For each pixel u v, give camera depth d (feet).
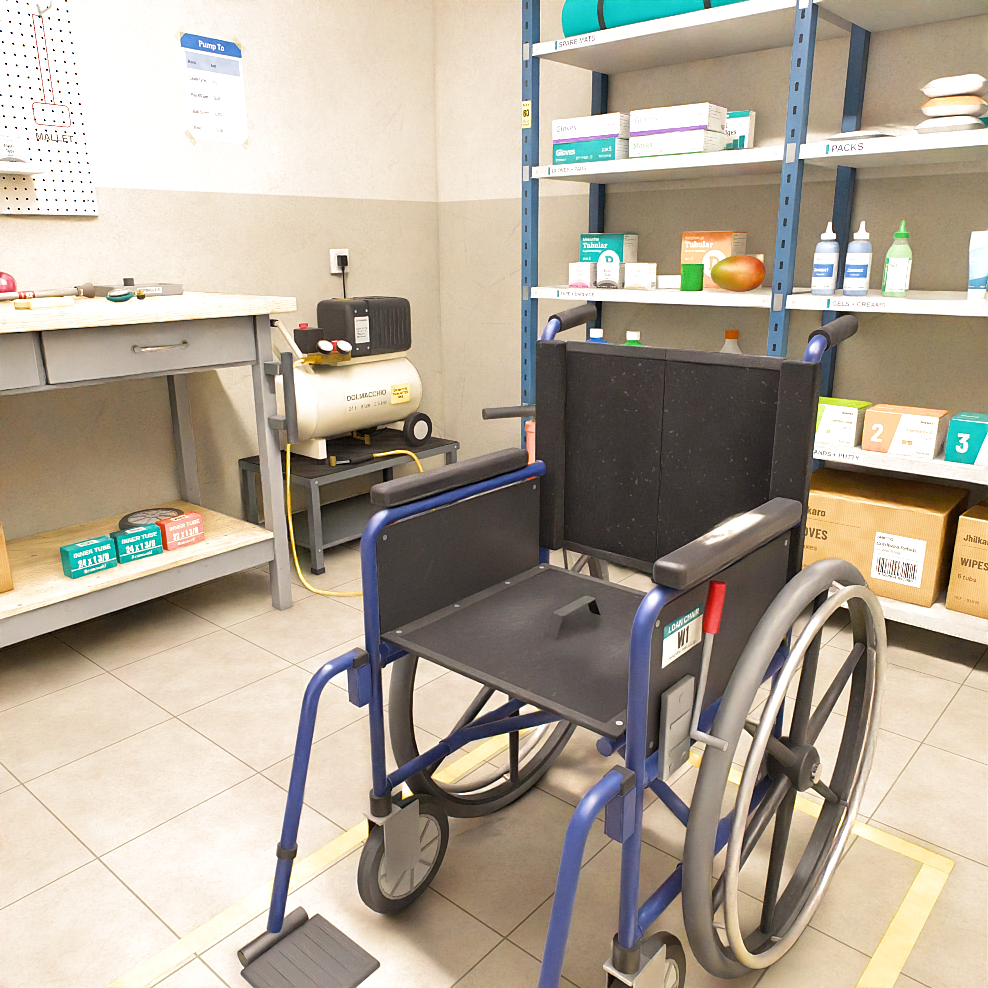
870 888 4.637
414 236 11.131
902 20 7.107
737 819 3.284
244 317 7.339
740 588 3.535
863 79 7.574
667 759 3.171
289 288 9.835
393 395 9.794
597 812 2.880
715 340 9.150
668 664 3.153
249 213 9.281
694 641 3.285
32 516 8.135
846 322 3.833
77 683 6.886
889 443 6.973
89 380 6.489
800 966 4.142
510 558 4.697
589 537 4.727
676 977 3.680
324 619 8.025
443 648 3.811
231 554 7.716
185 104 8.536
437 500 4.127
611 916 4.455
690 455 4.198
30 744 6.047
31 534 8.158
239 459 9.604
